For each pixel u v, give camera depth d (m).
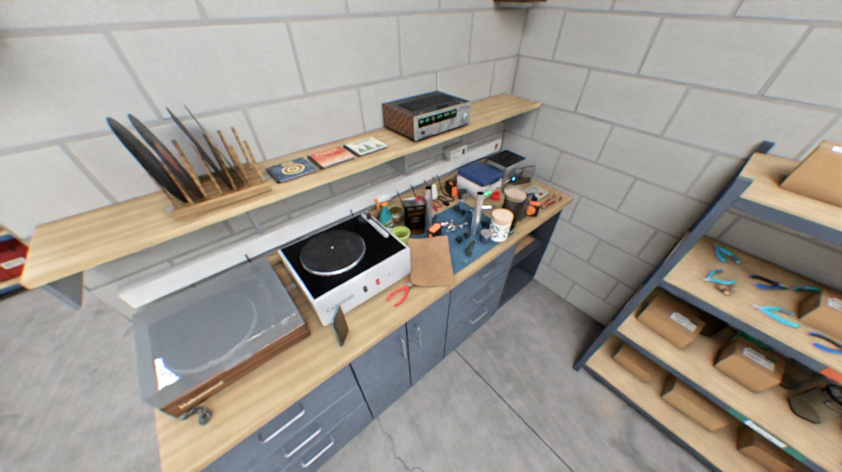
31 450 1.523
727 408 1.225
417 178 1.606
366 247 1.186
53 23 0.634
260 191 0.892
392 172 1.530
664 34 1.195
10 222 0.745
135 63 0.742
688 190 1.369
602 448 1.549
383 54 1.158
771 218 0.868
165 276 1.014
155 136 0.814
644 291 1.273
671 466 1.493
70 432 1.586
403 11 1.122
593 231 1.835
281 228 1.217
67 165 0.757
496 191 1.718
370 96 1.217
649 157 1.428
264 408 0.879
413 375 1.600
